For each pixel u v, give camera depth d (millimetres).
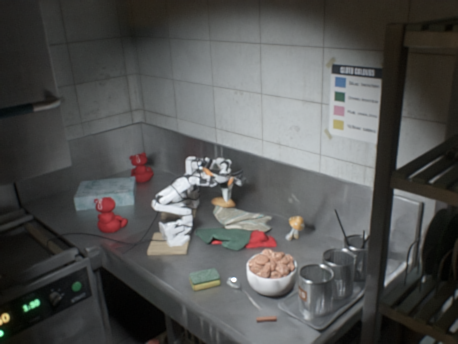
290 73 1719
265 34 1749
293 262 1494
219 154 2138
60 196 2270
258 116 1910
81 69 2268
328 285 1314
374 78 1474
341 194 1688
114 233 1890
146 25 2285
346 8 1474
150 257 1705
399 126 1011
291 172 1838
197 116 2210
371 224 1111
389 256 1617
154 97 2428
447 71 1307
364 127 1556
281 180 1893
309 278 1409
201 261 1663
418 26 890
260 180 1986
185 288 1516
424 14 1305
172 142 2392
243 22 1812
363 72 1496
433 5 1280
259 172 1975
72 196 2264
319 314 1340
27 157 1451
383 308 1175
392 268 1568
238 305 1421
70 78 2240
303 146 1782
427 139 1411
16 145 1418
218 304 1430
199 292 1492
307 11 1583
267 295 1437
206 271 1545
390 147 1011
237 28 1845
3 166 1406
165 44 2220
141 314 2748
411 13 1330
